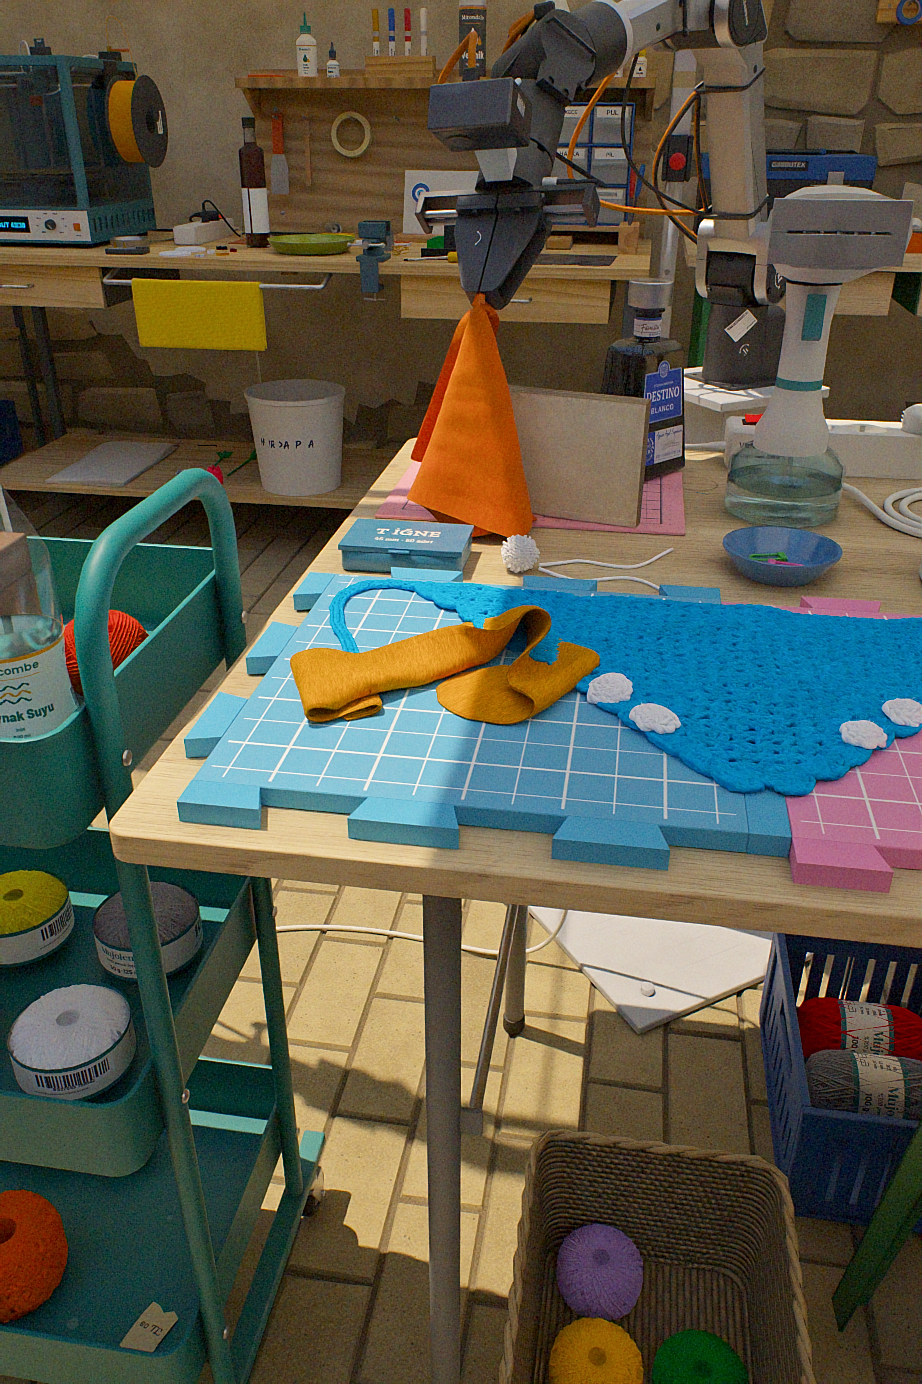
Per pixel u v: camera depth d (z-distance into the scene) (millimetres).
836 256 776
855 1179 1124
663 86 2765
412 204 2725
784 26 2669
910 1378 1020
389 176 2819
